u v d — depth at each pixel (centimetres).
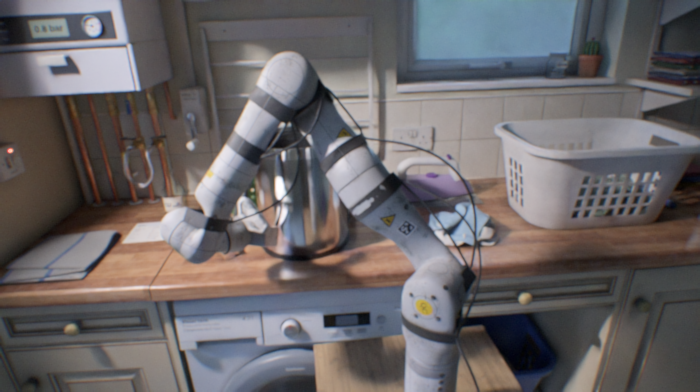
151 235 125.2
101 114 142.7
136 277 104.0
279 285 101.6
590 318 126.7
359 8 135.6
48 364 111.2
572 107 153.0
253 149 68.1
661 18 140.7
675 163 110.2
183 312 105.6
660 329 119.5
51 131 134.9
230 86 142.3
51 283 102.5
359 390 85.6
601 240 113.3
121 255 114.6
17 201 118.0
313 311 107.8
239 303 105.9
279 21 133.4
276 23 133.6
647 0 140.1
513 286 110.9
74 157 143.0
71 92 111.3
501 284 109.2
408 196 137.9
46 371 112.1
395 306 108.8
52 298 99.4
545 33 155.6
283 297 106.5
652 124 130.0
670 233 115.4
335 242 111.6
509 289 110.6
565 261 104.7
